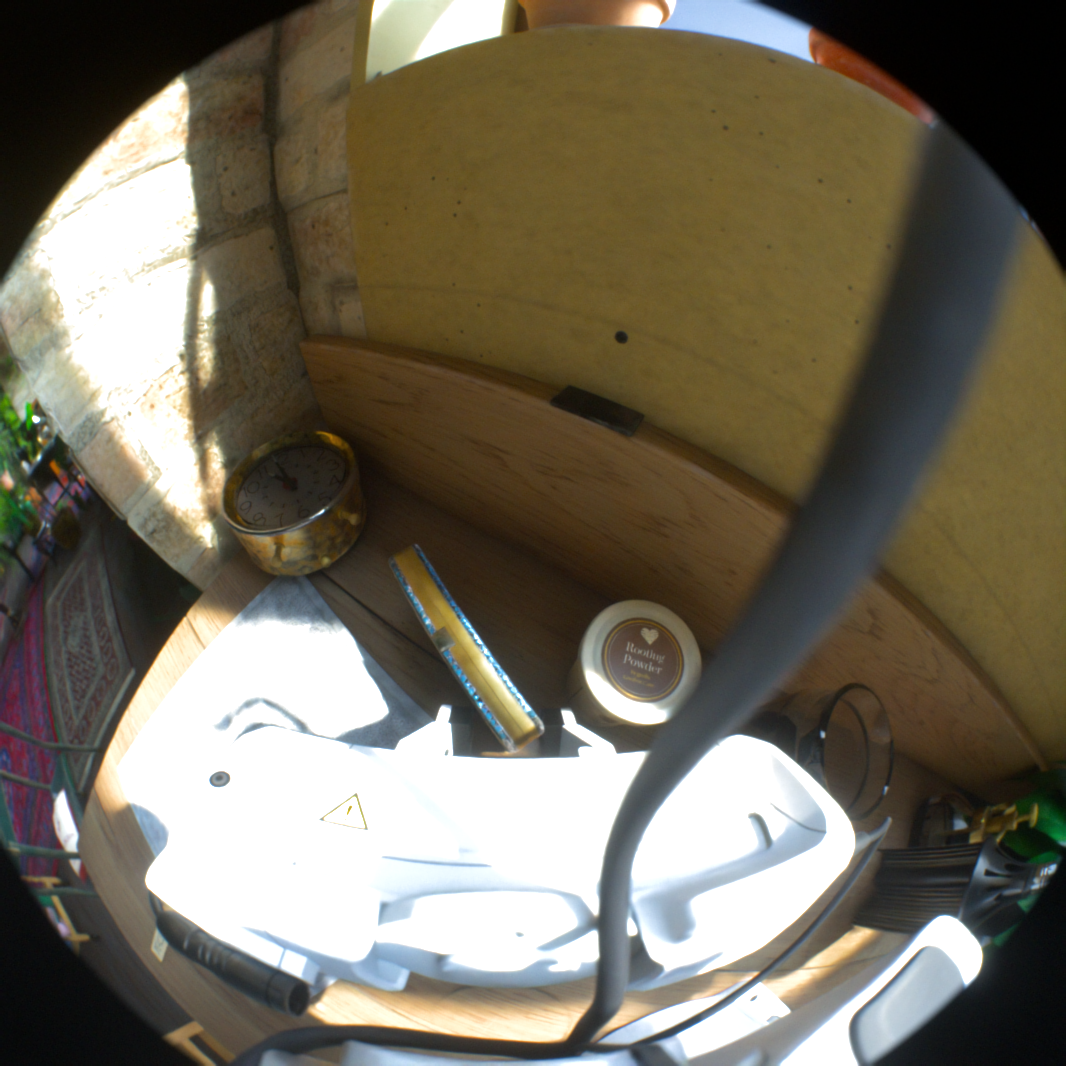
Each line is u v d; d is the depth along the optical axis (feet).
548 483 0.602
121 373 0.266
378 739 0.558
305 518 0.589
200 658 0.564
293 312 0.608
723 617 0.612
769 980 0.234
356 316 0.585
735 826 0.213
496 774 0.295
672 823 0.225
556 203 0.266
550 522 0.684
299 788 0.223
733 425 0.397
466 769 0.298
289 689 0.579
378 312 0.527
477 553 0.823
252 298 0.481
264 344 0.592
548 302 0.393
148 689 0.484
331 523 0.654
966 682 0.279
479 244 0.352
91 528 3.610
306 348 0.625
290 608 0.677
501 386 0.491
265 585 0.713
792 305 0.236
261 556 0.607
